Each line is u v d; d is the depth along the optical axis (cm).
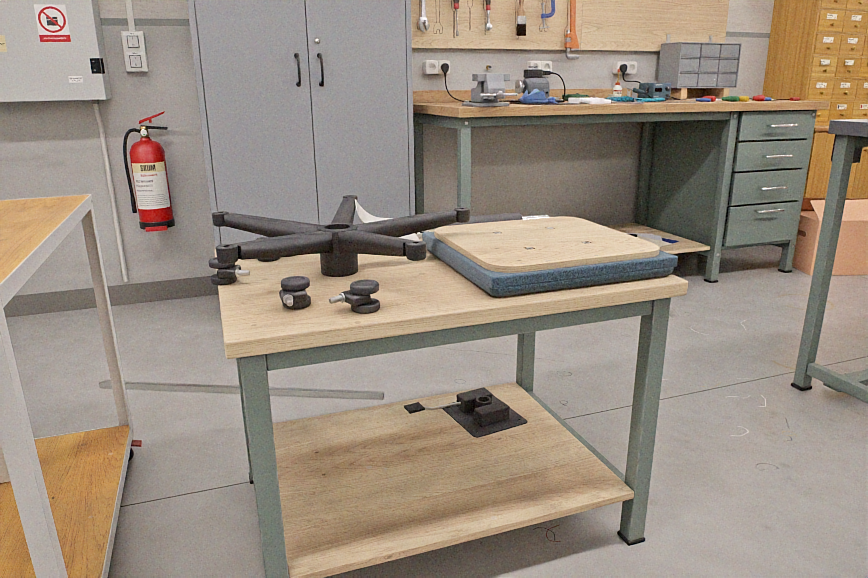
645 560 137.5
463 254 126.6
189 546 143.1
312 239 120.6
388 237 114.8
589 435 187.2
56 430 192.2
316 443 157.7
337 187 275.6
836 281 328.5
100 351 250.3
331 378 225.5
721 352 243.4
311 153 267.7
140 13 272.0
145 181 276.7
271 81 254.3
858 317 277.8
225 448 182.3
